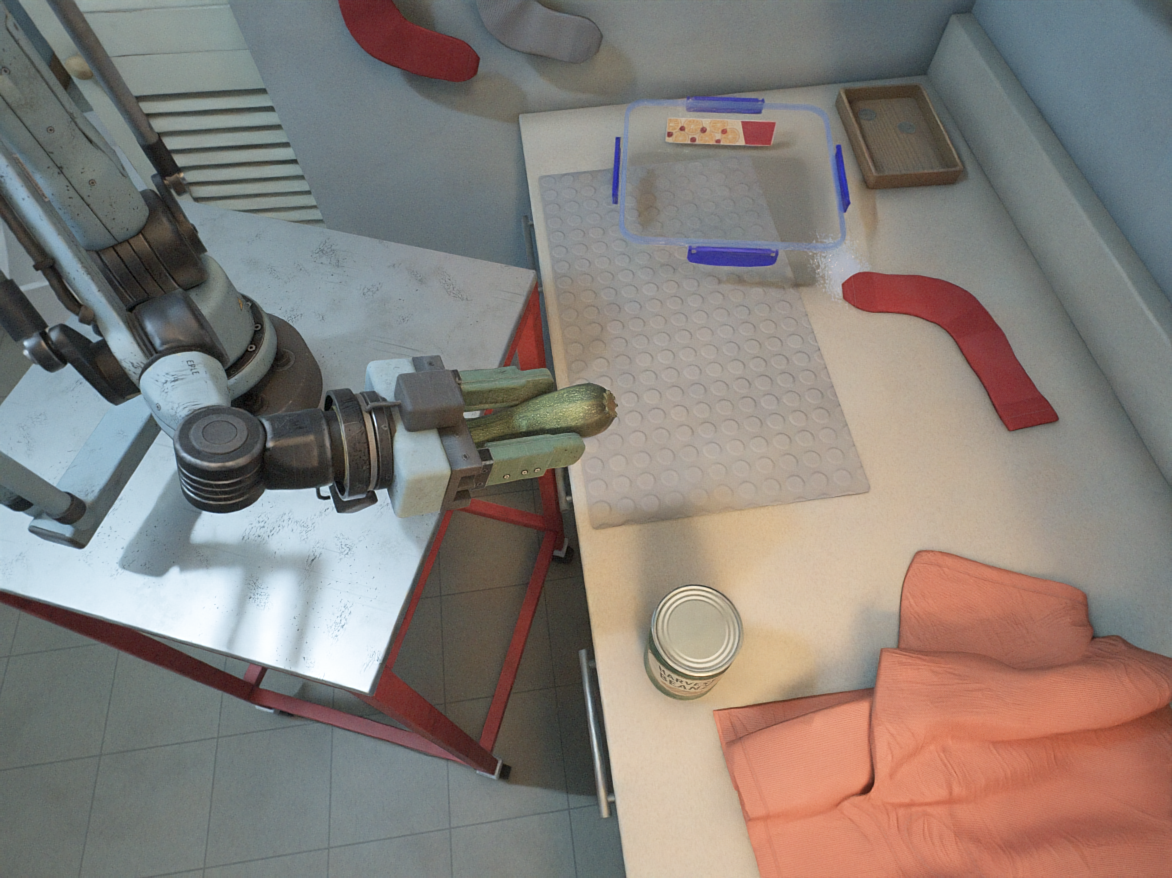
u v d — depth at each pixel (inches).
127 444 24.64
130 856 53.93
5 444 28.63
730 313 33.45
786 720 23.65
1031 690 22.34
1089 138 32.45
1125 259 30.43
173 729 58.26
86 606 25.43
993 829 22.81
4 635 61.99
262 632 24.97
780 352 32.36
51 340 15.94
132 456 24.86
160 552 26.41
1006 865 21.78
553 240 35.71
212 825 54.92
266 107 45.19
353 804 55.59
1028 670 23.10
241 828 54.81
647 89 40.63
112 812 55.37
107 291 17.32
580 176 37.93
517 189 45.41
